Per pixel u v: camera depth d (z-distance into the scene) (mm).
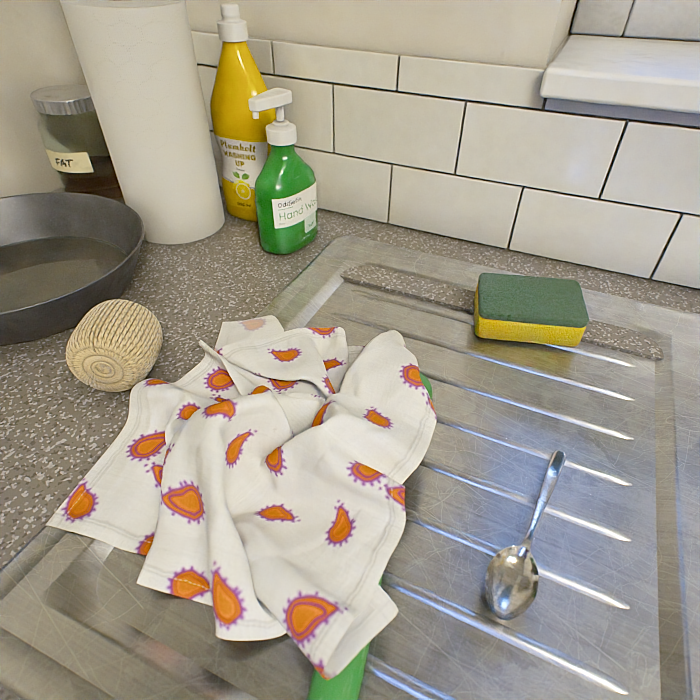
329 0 519
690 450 369
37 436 375
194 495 310
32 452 364
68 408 396
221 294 516
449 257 578
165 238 587
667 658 271
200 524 308
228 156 594
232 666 266
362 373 366
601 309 500
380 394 356
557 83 458
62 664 261
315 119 593
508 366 444
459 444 378
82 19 451
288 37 559
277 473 330
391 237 613
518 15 461
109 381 391
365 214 641
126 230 557
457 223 596
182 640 275
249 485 342
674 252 517
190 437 311
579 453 373
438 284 535
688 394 412
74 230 586
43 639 270
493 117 511
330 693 242
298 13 539
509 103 498
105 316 382
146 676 257
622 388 425
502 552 302
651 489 351
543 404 410
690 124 450
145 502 334
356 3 510
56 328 454
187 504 312
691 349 455
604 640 278
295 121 605
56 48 653
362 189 622
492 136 522
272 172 524
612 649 275
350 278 543
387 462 313
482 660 270
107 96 491
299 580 268
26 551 304
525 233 569
